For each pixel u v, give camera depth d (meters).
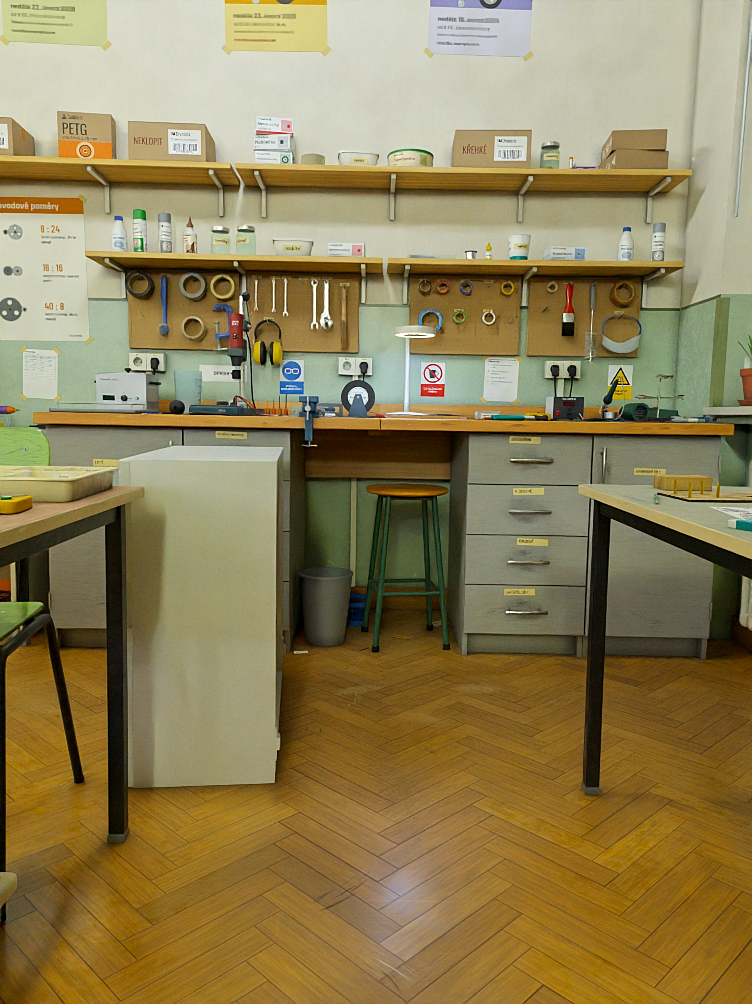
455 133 3.134
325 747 2.073
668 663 2.843
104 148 3.245
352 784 1.871
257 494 1.795
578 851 1.607
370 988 1.220
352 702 2.397
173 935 1.334
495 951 1.307
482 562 2.834
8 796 1.800
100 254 3.166
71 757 1.835
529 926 1.371
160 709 1.825
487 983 1.235
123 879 1.488
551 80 3.335
